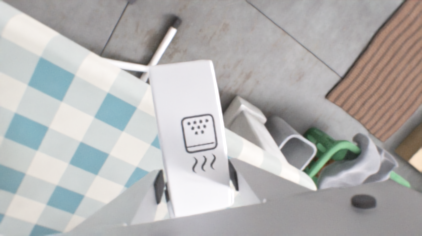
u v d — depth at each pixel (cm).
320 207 7.2
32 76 20.1
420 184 162.0
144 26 100.6
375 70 123.8
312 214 6.9
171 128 15.0
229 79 114.7
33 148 22.5
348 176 116.1
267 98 121.3
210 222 7.1
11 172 23.0
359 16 112.5
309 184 29.6
